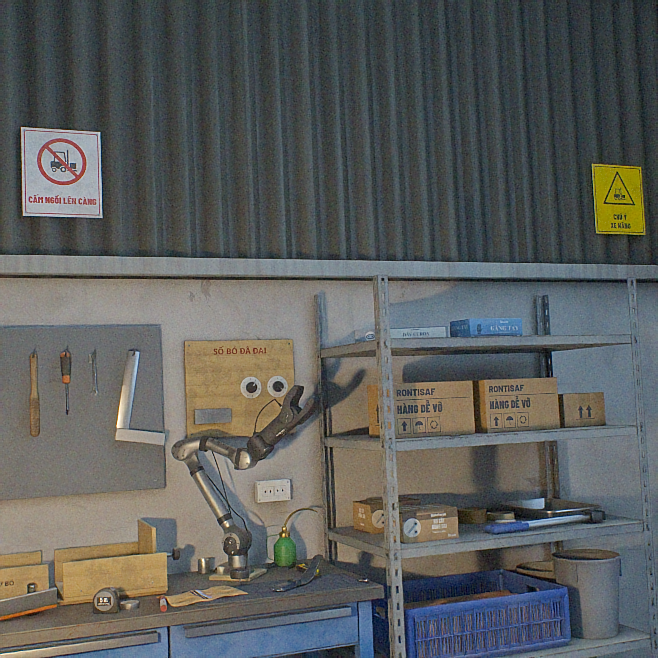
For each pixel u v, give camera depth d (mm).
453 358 3648
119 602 2723
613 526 3153
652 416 3980
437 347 3253
